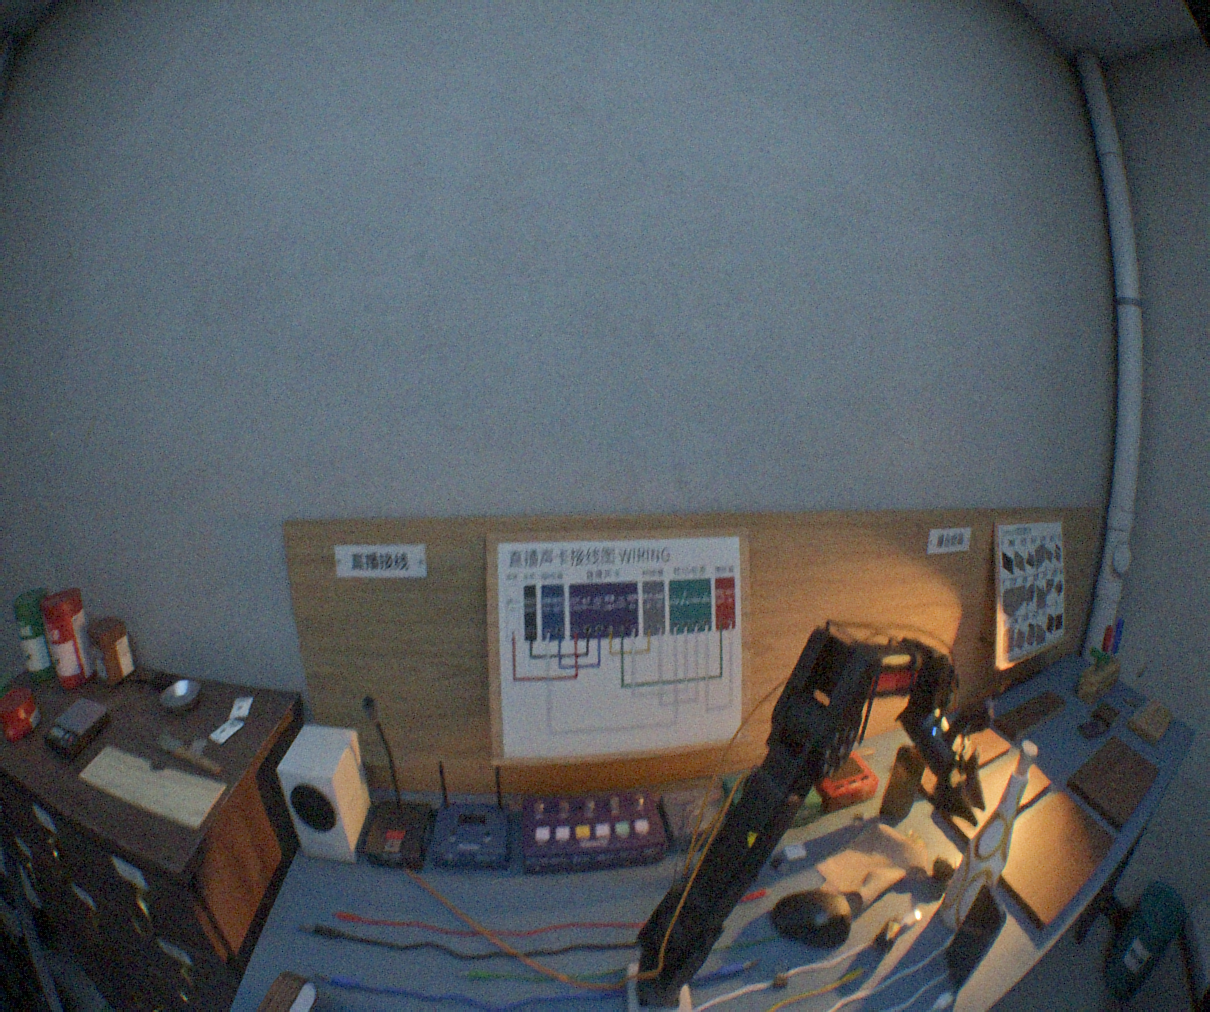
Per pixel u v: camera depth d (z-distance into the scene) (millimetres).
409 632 762
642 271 714
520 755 718
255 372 668
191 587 716
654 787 862
